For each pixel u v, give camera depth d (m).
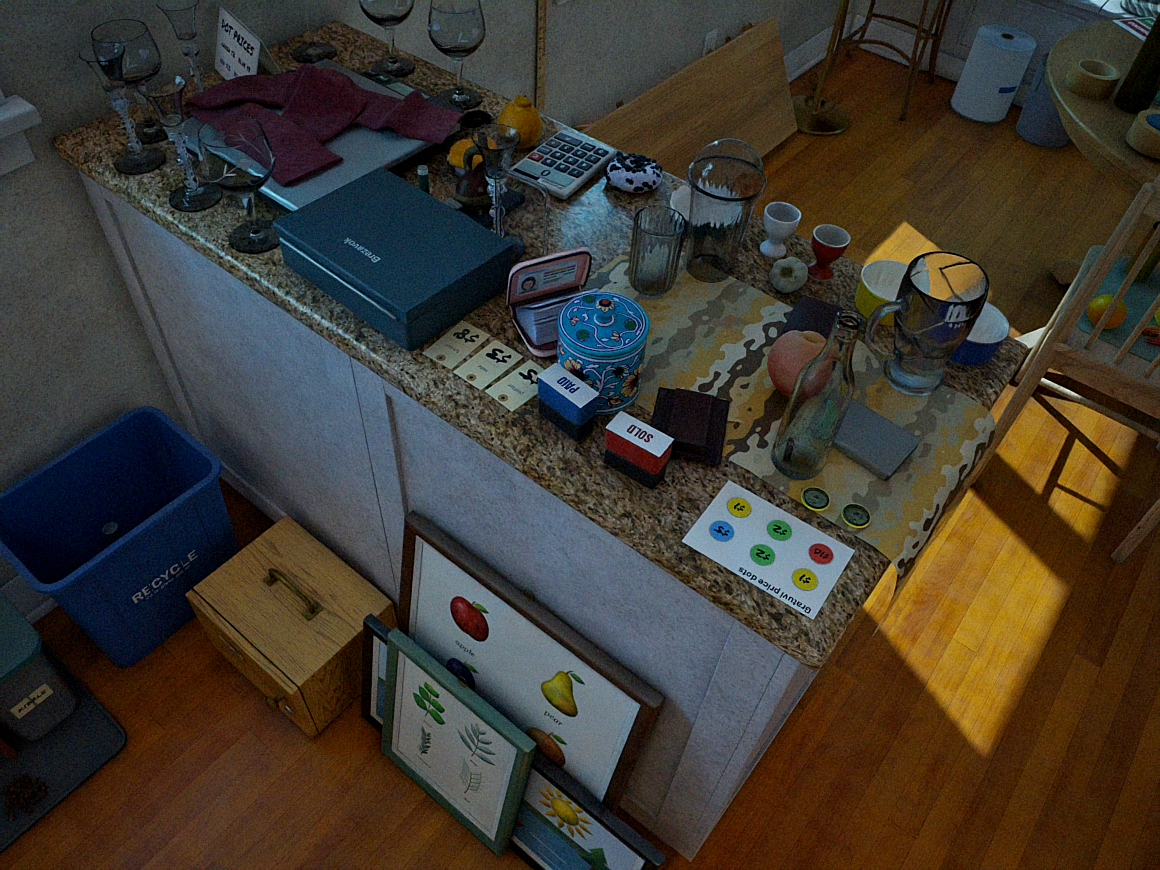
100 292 1.533
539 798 1.396
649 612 1.042
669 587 0.964
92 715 1.636
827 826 1.584
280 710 1.671
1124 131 1.809
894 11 3.550
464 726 1.398
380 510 1.399
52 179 1.361
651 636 1.075
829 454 0.982
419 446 1.181
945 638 1.853
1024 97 3.413
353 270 1.044
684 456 0.969
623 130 2.481
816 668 0.834
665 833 1.433
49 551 1.658
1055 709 1.758
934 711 1.743
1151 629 1.893
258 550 1.659
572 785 1.320
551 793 1.364
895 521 0.924
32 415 1.547
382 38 1.750
